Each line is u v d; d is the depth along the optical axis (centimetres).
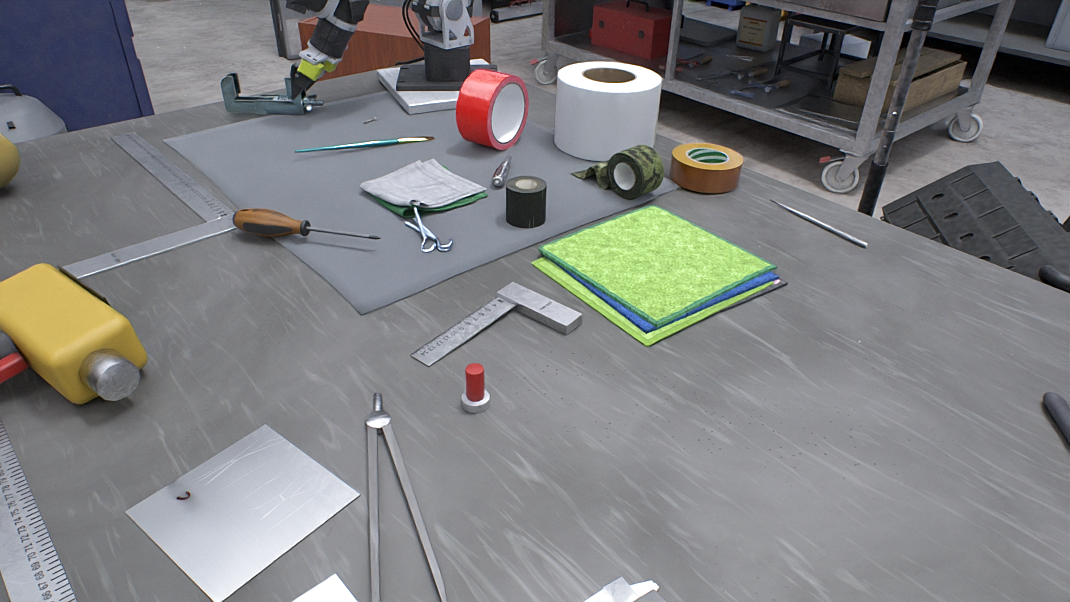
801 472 58.9
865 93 327.1
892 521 55.0
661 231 89.3
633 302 76.5
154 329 73.1
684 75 364.6
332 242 87.5
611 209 96.1
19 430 61.1
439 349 70.8
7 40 272.2
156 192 98.4
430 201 94.9
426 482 57.3
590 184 102.3
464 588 49.6
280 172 103.6
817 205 99.0
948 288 82.2
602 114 104.9
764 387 67.5
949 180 174.3
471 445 60.7
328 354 70.3
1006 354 72.4
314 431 61.7
